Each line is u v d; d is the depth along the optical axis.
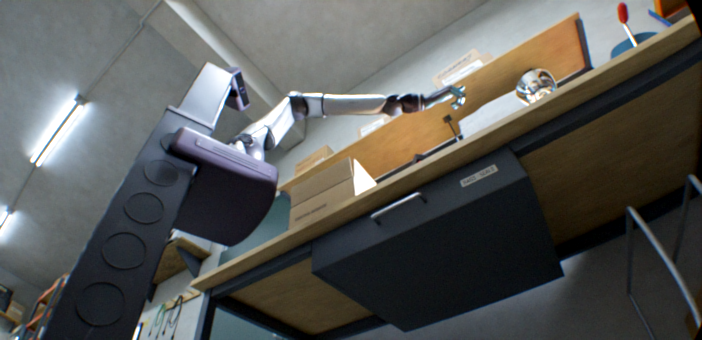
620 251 1.026
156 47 2.609
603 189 0.935
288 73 2.841
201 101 0.856
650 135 0.798
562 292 1.073
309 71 2.837
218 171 0.712
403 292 1.040
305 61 2.775
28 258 4.589
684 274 0.853
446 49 2.422
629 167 0.877
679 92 0.705
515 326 1.103
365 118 2.525
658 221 0.994
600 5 1.724
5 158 3.258
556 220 1.024
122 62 2.669
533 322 1.075
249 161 0.757
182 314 2.434
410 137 1.760
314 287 1.228
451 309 1.146
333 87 2.950
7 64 2.539
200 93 0.874
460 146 0.805
